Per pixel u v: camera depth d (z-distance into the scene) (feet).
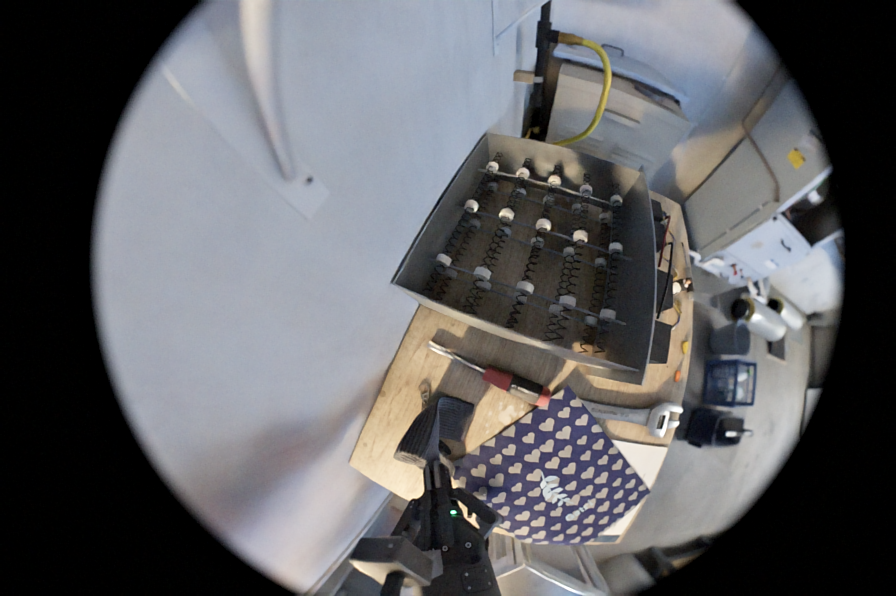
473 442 0.771
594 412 0.740
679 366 0.765
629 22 1.292
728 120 1.452
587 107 1.506
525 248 1.180
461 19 0.438
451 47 0.490
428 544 0.256
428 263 0.965
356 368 0.676
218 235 0.182
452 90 0.632
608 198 1.121
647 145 1.487
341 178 0.394
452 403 0.852
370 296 0.656
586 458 0.651
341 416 0.626
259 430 0.265
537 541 0.445
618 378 0.580
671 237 1.116
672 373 0.759
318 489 0.478
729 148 1.799
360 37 0.239
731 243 1.826
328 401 0.538
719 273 2.417
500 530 0.513
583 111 1.565
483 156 1.169
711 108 1.555
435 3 0.314
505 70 1.011
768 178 0.983
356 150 0.398
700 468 1.495
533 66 1.677
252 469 0.210
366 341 0.703
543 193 1.346
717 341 2.520
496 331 0.771
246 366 0.253
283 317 0.343
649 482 0.490
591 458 0.646
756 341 2.319
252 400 0.260
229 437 0.179
